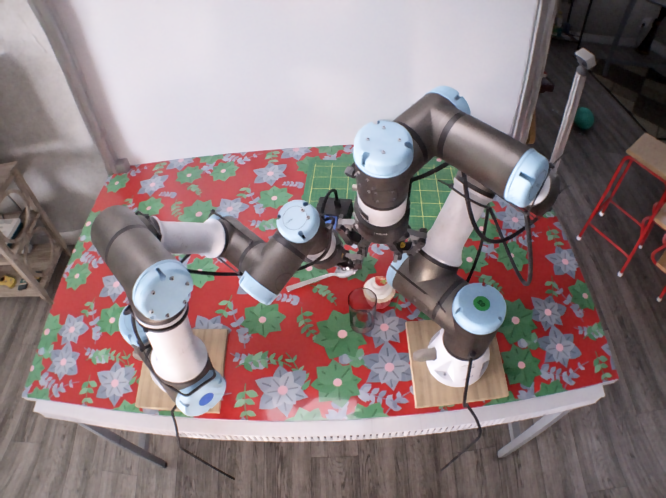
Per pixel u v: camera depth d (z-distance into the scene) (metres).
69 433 1.474
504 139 0.401
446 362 0.725
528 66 1.014
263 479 1.388
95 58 0.971
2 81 1.384
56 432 1.473
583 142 2.657
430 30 0.978
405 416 0.736
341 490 1.353
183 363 0.554
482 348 0.666
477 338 0.633
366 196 0.474
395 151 0.408
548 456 1.347
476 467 1.366
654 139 1.604
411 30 0.980
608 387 1.496
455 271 0.692
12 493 1.302
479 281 0.921
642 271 1.881
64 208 2.011
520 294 0.890
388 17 0.952
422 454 1.425
